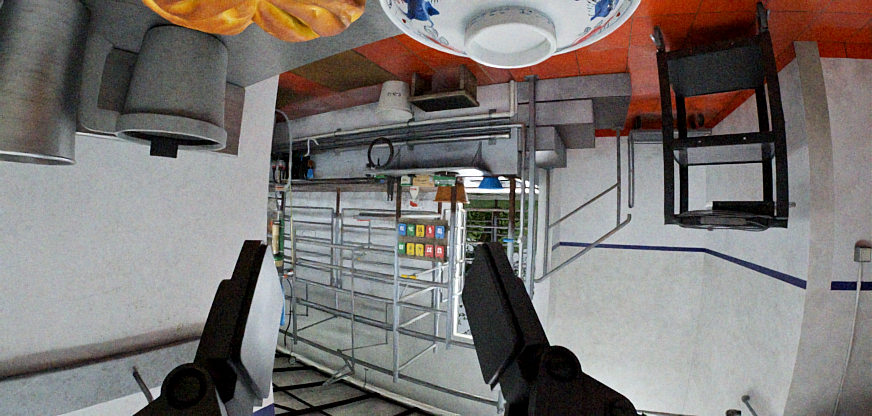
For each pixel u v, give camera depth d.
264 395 0.076
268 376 0.082
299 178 3.307
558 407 0.067
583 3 0.111
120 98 0.261
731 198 2.320
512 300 0.088
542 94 2.318
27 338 0.184
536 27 0.113
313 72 2.298
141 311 0.293
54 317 0.210
